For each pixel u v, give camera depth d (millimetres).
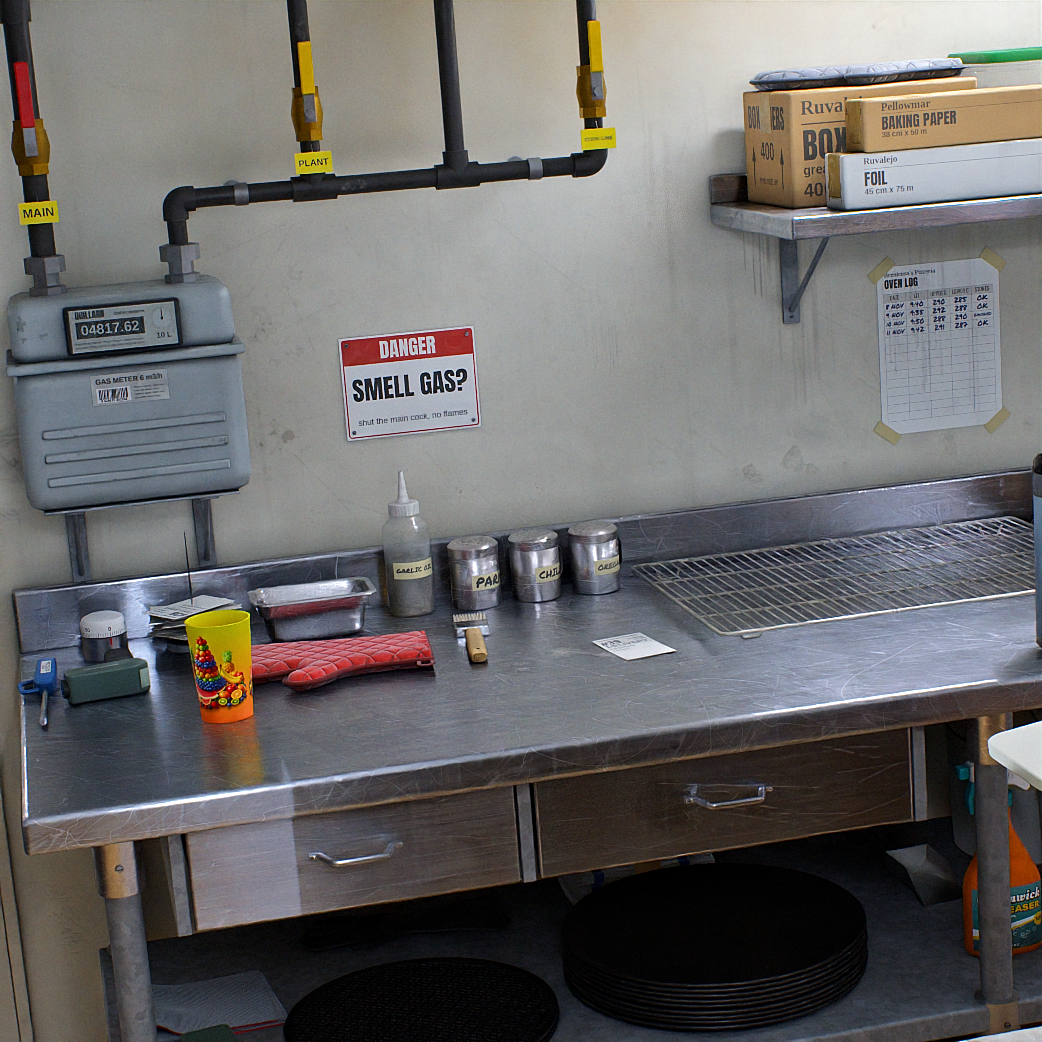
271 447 3143
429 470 3203
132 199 3030
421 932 3113
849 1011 2786
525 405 3217
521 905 3208
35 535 3091
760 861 3309
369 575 3170
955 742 3240
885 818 2673
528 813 2570
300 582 3149
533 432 3228
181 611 3011
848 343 3314
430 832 2541
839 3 3206
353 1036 2791
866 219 2901
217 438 2899
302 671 2783
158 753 2580
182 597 3114
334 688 2793
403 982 2942
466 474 3217
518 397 3212
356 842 2523
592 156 3029
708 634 2914
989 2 3259
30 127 2825
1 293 3015
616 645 2891
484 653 2856
